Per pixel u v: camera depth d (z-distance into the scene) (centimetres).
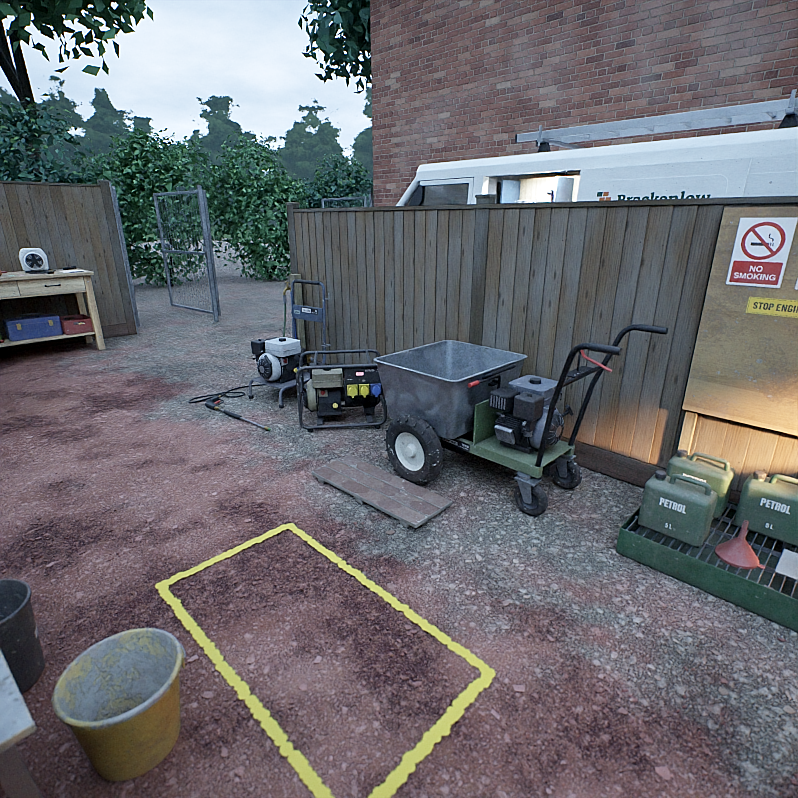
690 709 152.8
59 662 169.3
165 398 419.5
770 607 185.0
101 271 609.7
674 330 246.9
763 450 232.6
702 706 153.6
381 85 807.7
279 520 249.2
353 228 390.3
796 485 212.8
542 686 160.3
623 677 163.4
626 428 276.2
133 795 130.0
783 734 145.4
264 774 135.0
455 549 226.9
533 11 614.6
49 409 394.8
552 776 134.5
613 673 164.8
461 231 320.1
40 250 540.2
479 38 671.9
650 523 218.3
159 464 306.1
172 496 270.8
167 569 214.3
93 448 327.7
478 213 307.9
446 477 290.4
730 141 335.7
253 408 396.8
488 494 272.3
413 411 277.9
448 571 212.8
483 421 268.6
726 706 153.2
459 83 709.1
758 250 211.2
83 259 593.2
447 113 734.9
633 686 160.2
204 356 548.2
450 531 240.2
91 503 263.7
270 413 386.6
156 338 631.2
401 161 817.7
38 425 364.9
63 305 590.0
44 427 361.0
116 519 250.0
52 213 561.3
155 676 151.3
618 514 253.7
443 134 749.1
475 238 313.9
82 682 138.9
